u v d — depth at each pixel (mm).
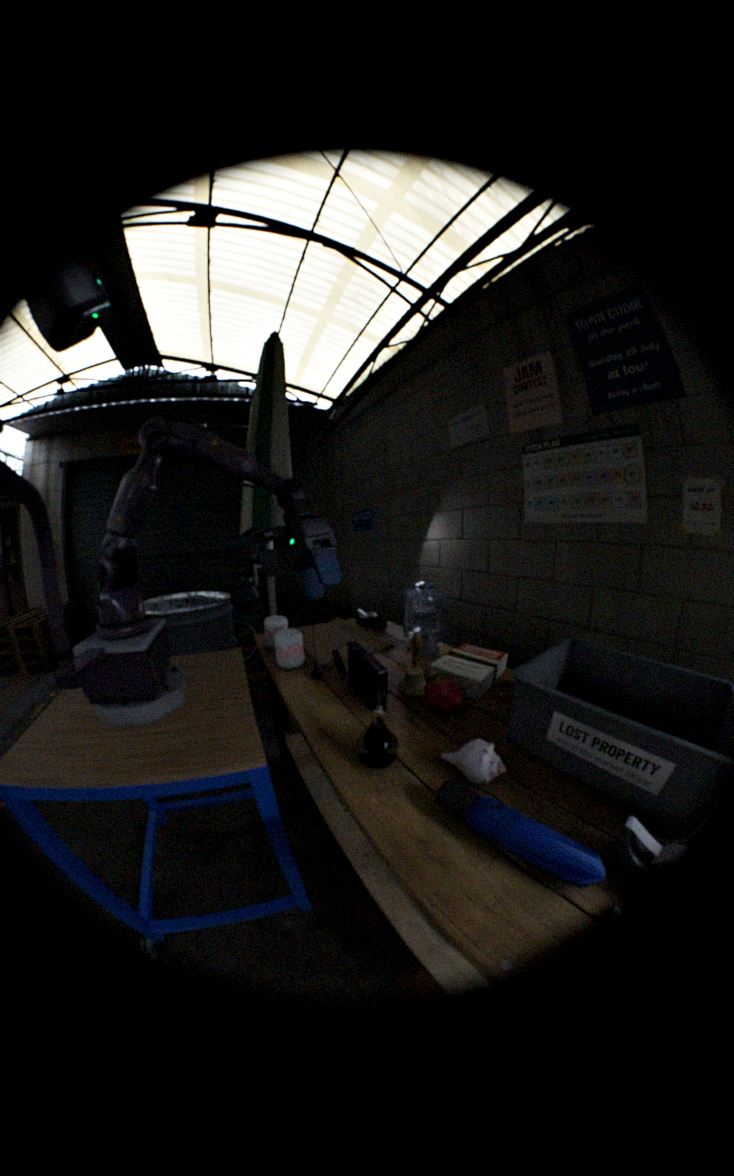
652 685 323
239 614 2477
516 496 1212
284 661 752
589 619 931
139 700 418
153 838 578
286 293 1293
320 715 543
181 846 658
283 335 1764
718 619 432
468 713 517
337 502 3098
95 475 2567
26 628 1752
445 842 236
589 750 262
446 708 500
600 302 523
